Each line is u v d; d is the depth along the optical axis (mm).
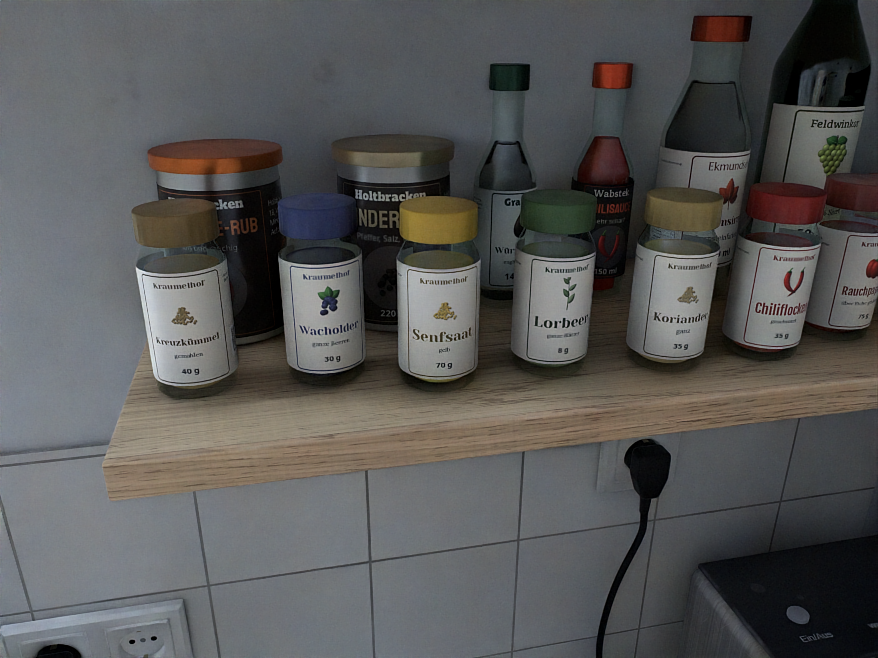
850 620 636
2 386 568
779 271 423
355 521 684
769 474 780
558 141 591
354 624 732
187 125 525
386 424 376
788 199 409
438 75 550
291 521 669
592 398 404
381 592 724
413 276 382
